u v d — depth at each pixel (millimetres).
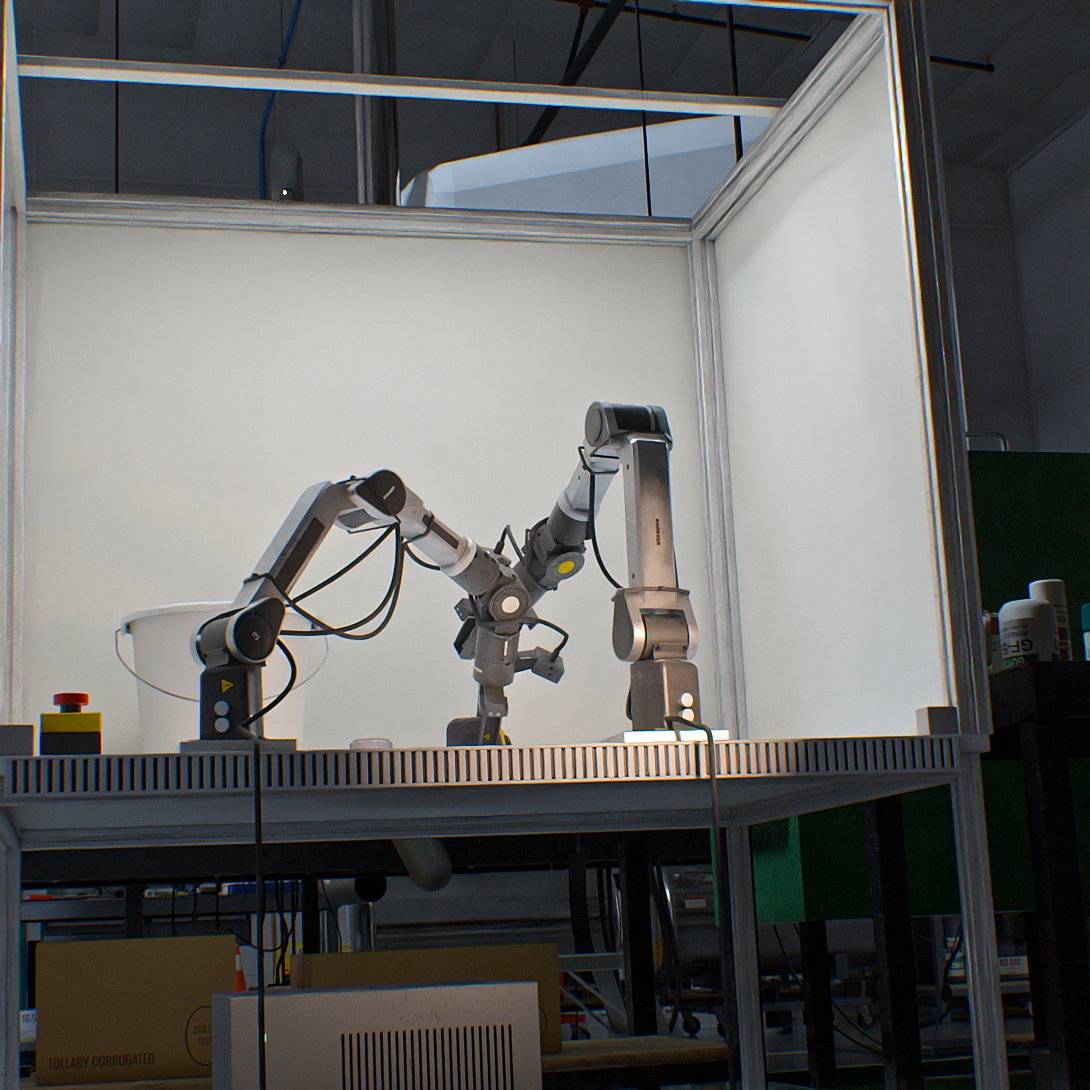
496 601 2566
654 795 2866
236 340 3252
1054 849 2829
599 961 5543
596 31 12329
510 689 3232
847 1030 10328
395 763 2189
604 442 2455
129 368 3200
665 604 2401
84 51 14731
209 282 3263
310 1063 2467
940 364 2500
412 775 2194
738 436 3321
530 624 2787
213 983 3373
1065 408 15650
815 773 2300
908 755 2333
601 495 2593
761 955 10337
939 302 2509
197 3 14215
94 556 3121
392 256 3347
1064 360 15672
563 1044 3849
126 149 14651
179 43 14839
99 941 3349
